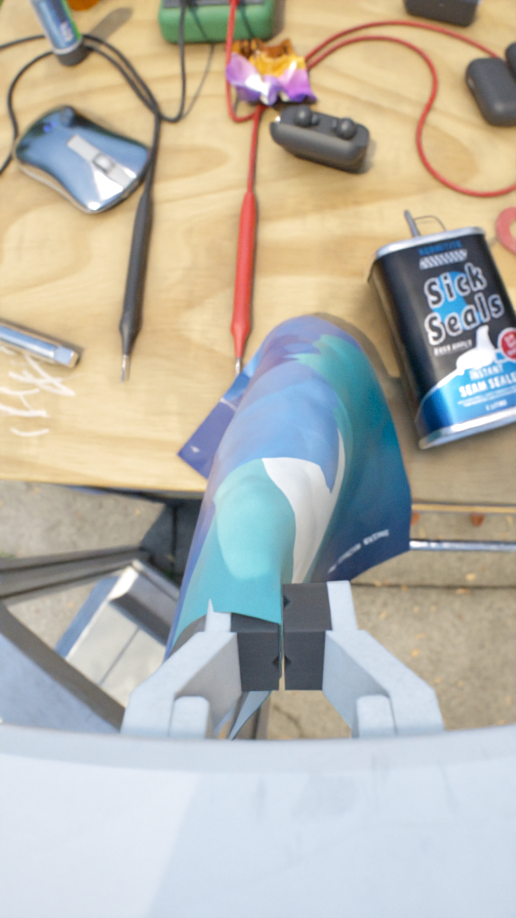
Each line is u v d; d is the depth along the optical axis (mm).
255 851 53
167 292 326
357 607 1129
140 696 84
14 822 55
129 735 77
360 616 1127
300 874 51
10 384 324
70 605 1159
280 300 322
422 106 335
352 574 298
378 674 87
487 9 347
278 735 1103
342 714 101
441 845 52
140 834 55
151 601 1005
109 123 346
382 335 316
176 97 345
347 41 342
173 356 321
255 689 108
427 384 267
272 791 61
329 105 338
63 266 332
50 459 317
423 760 63
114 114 346
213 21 324
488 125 332
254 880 50
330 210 328
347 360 247
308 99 326
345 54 344
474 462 304
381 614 1125
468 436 306
